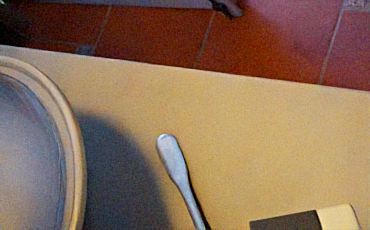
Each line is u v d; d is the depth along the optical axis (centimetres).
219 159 68.2
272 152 66.0
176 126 71.7
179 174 68.7
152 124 73.1
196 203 67.6
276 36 180.2
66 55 81.9
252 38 183.2
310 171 63.7
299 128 65.7
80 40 209.3
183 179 68.2
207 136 69.7
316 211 11.8
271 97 68.2
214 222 66.0
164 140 71.0
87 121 77.0
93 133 76.0
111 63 78.5
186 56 190.3
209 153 68.9
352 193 61.3
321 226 11.3
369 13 171.1
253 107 68.6
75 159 60.3
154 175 70.8
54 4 219.5
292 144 65.4
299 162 64.5
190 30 192.8
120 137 74.3
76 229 57.9
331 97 65.4
